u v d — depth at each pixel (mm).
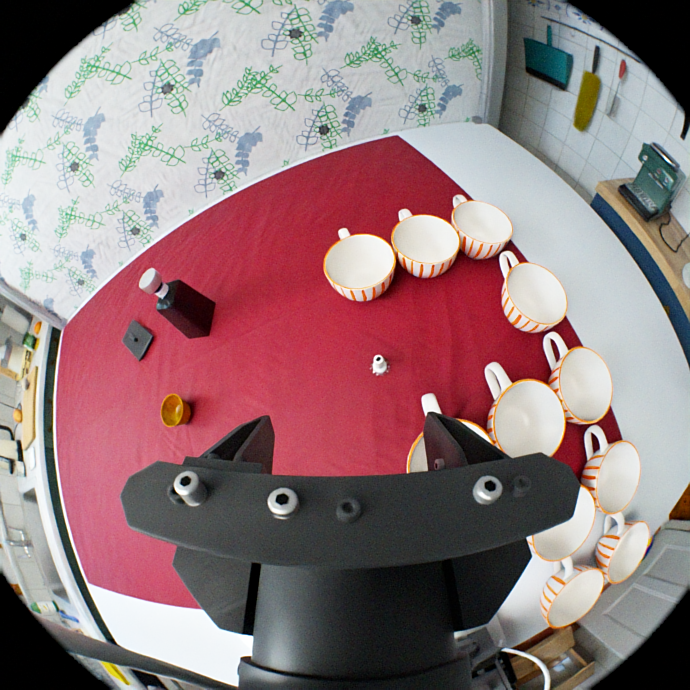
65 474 471
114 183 457
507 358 404
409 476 55
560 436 282
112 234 587
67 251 510
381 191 578
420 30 338
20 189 213
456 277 469
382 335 454
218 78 361
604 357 366
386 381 427
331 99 530
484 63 434
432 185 564
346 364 447
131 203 546
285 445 417
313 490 52
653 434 287
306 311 493
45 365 629
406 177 586
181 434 453
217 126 488
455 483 52
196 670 237
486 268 465
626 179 461
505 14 269
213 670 243
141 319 580
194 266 600
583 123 533
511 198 521
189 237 652
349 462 394
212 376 482
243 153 598
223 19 202
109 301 652
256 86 426
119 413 498
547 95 623
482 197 532
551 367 363
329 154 677
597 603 556
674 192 259
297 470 401
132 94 272
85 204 441
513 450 339
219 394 467
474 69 468
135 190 520
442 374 415
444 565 65
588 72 293
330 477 55
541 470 51
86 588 347
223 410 455
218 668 248
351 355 451
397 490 52
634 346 355
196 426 453
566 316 407
